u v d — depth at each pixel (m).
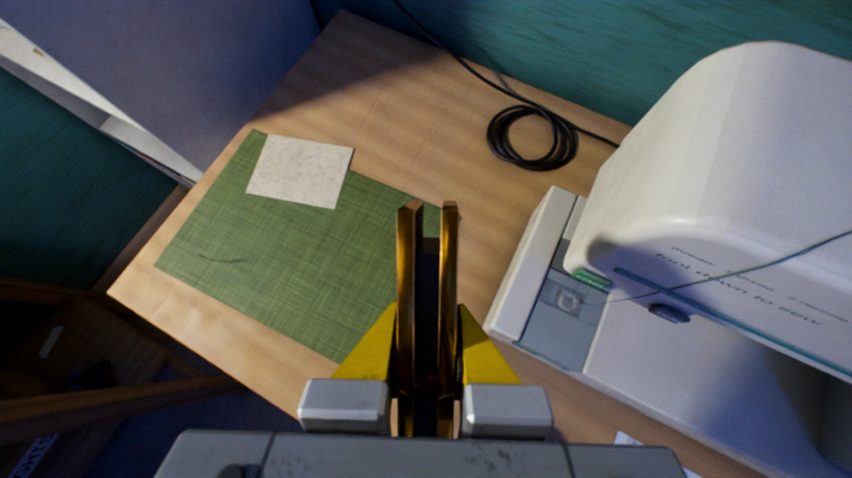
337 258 0.429
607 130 0.479
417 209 0.115
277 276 0.424
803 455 0.281
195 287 0.422
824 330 0.143
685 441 0.360
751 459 0.286
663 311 0.204
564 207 0.354
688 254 0.140
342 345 0.396
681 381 0.300
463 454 0.081
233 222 0.447
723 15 0.336
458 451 0.081
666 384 0.300
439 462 0.079
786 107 0.134
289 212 0.450
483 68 0.518
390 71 0.520
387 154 0.475
